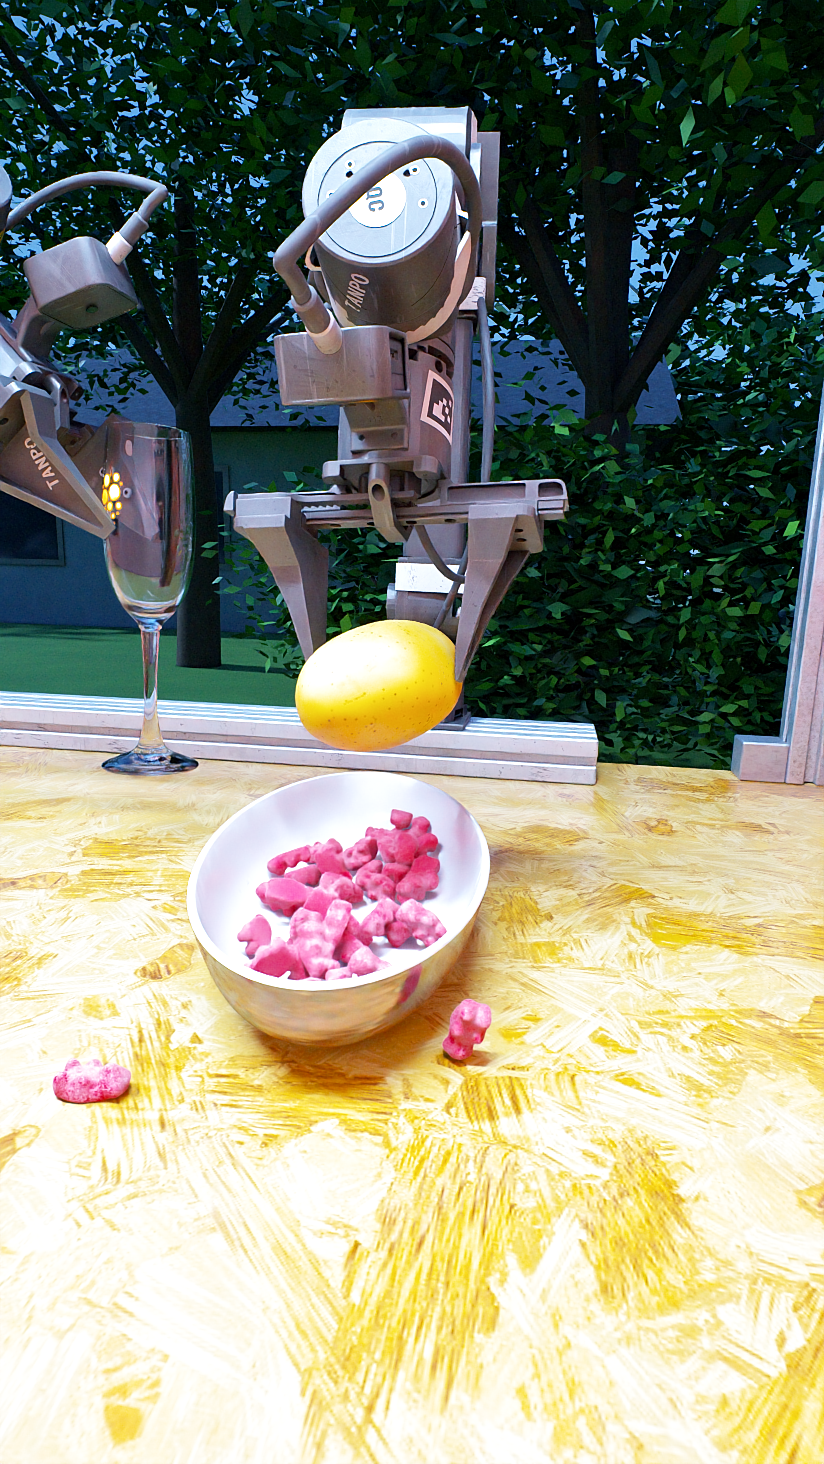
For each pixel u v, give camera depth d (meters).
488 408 0.594
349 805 0.521
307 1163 0.244
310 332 0.290
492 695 3.942
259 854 0.443
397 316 0.351
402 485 0.386
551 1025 0.322
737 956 0.384
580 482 3.759
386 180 0.317
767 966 0.375
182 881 0.458
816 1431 0.171
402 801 0.515
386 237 0.316
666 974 0.365
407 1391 0.177
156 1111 0.265
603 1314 0.196
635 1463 0.164
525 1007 0.334
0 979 0.346
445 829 0.468
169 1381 0.178
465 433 0.645
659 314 4.800
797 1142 0.258
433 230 0.314
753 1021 0.328
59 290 0.440
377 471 0.370
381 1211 0.226
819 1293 0.204
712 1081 0.288
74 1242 0.213
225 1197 0.230
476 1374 0.181
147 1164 0.242
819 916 0.433
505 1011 0.331
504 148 4.699
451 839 0.455
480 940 0.394
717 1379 0.181
